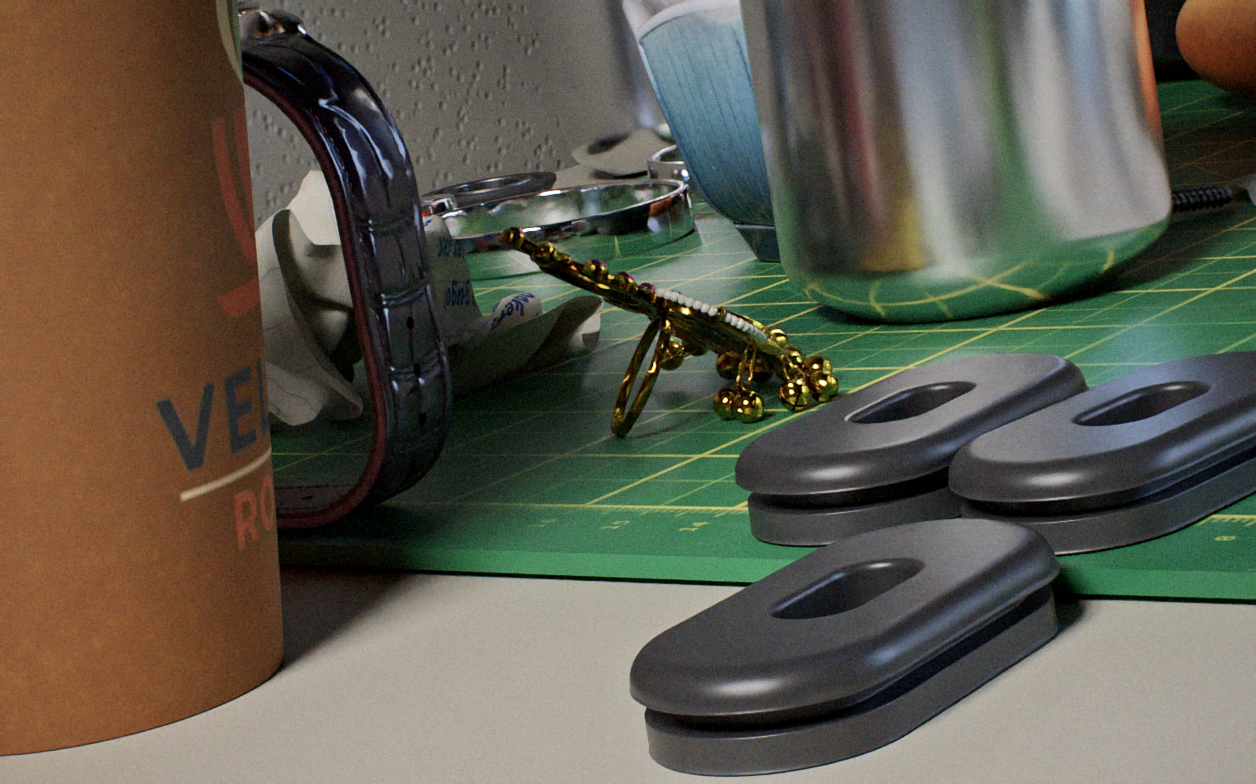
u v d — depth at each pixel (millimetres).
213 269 352
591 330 533
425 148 827
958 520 343
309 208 529
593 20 782
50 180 335
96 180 338
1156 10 764
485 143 845
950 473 357
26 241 336
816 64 492
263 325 509
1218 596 329
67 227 337
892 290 495
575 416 476
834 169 494
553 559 390
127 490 346
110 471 345
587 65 786
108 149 338
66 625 347
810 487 367
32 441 341
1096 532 344
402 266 417
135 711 352
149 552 349
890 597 316
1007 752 294
